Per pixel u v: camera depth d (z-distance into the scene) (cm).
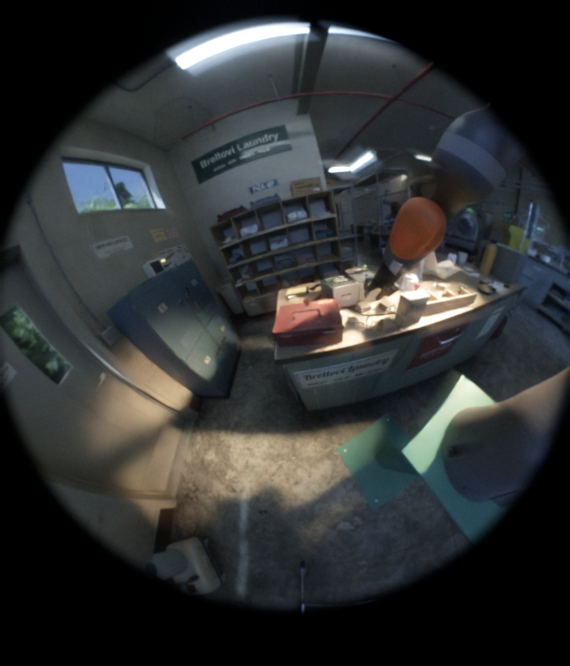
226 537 31.7
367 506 40.3
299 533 34.9
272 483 66.1
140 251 89.8
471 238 218.5
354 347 45.5
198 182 138.1
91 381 44.6
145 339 73.5
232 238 176.0
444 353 60.6
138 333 69.9
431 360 63.5
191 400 121.6
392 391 88.0
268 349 180.5
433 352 57.8
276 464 77.5
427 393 82.2
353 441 77.6
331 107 83.7
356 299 59.0
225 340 149.4
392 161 266.4
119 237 66.6
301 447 84.8
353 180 502.2
